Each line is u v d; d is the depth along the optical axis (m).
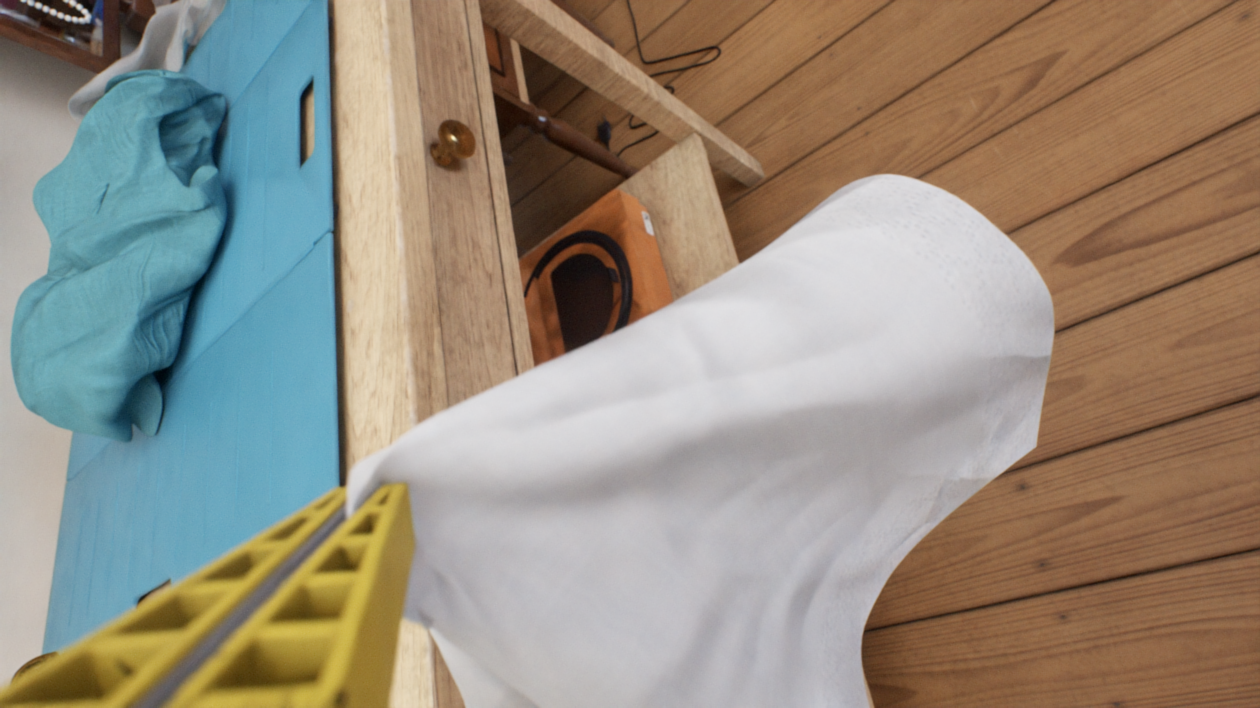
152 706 0.062
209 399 0.567
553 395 0.129
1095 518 0.813
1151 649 0.758
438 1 0.689
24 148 0.966
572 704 0.141
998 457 0.233
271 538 0.097
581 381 0.132
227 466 0.518
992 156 0.971
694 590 0.155
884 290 0.162
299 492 0.439
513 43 1.227
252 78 0.657
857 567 0.213
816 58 1.191
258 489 0.477
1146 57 0.874
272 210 0.562
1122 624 0.778
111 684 0.071
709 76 1.340
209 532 0.515
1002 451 0.232
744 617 0.167
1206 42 0.837
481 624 0.128
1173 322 0.803
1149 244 0.833
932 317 0.165
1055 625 0.817
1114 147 0.877
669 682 0.147
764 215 1.195
